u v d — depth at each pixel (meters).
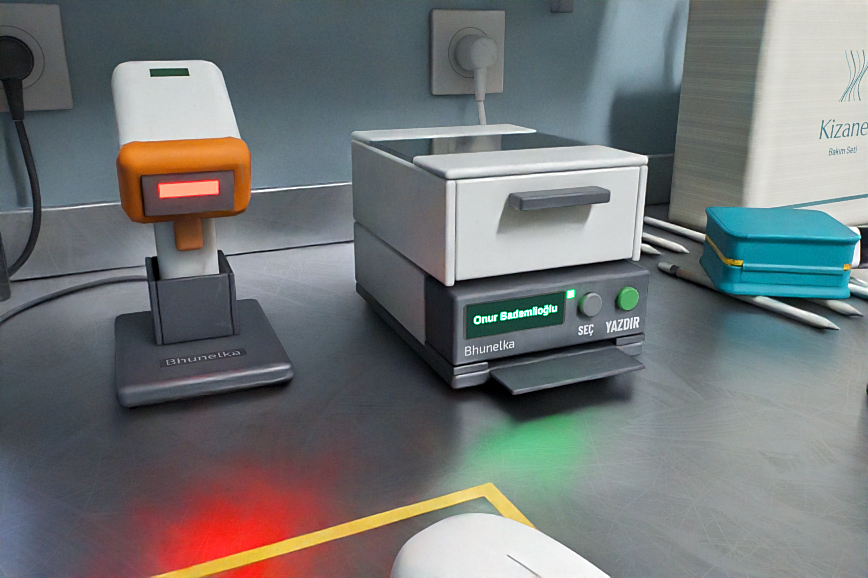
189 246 0.460
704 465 0.379
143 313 0.531
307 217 0.744
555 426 0.415
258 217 0.723
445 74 0.786
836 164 0.797
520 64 0.830
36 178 0.623
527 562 0.252
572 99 0.872
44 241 0.647
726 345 0.523
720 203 0.781
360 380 0.468
